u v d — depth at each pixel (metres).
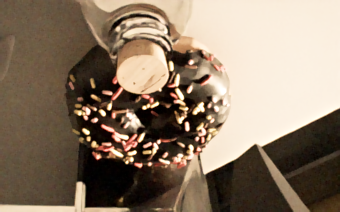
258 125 0.302
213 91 0.236
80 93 0.231
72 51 0.247
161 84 0.136
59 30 0.237
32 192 0.329
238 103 0.286
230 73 0.268
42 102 0.270
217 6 0.236
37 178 0.319
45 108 0.274
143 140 0.256
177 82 0.225
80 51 0.248
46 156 0.304
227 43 0.253
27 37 0.238
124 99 0.231
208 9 0.237
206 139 0.260
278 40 0.255
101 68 0.224
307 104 0.292
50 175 0.318
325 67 0.272
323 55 0.265
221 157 0.321
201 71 0.228
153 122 0.255
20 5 0.225
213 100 0.237
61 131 0.289
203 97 0.236
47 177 0.319
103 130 0.245
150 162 0.270
